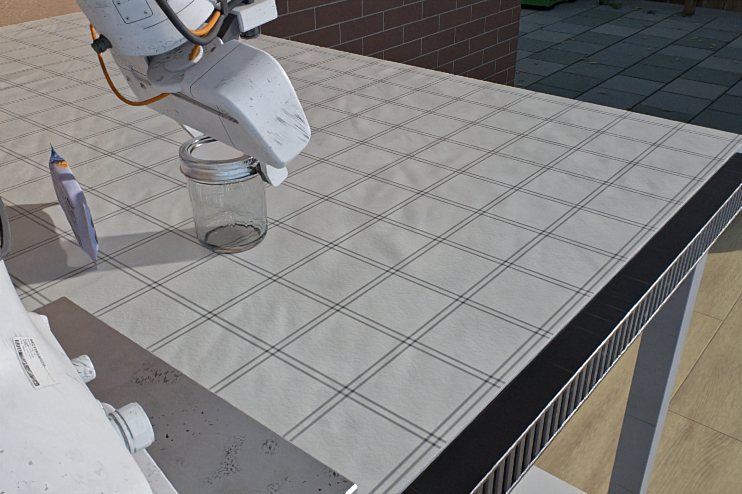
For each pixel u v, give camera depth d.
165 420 0.427
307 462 0.397
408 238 0.646
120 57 0.586
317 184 0.748
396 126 0.896
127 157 0.817
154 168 0.789
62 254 0.627
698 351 1.953
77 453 0.296
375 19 2.369
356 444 0.427
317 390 0.469
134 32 0.479
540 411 0.455
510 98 0.987
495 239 0.643
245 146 0.540
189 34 0.475
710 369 1.886
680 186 0.736
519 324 0.531
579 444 1.659
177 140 0.861
